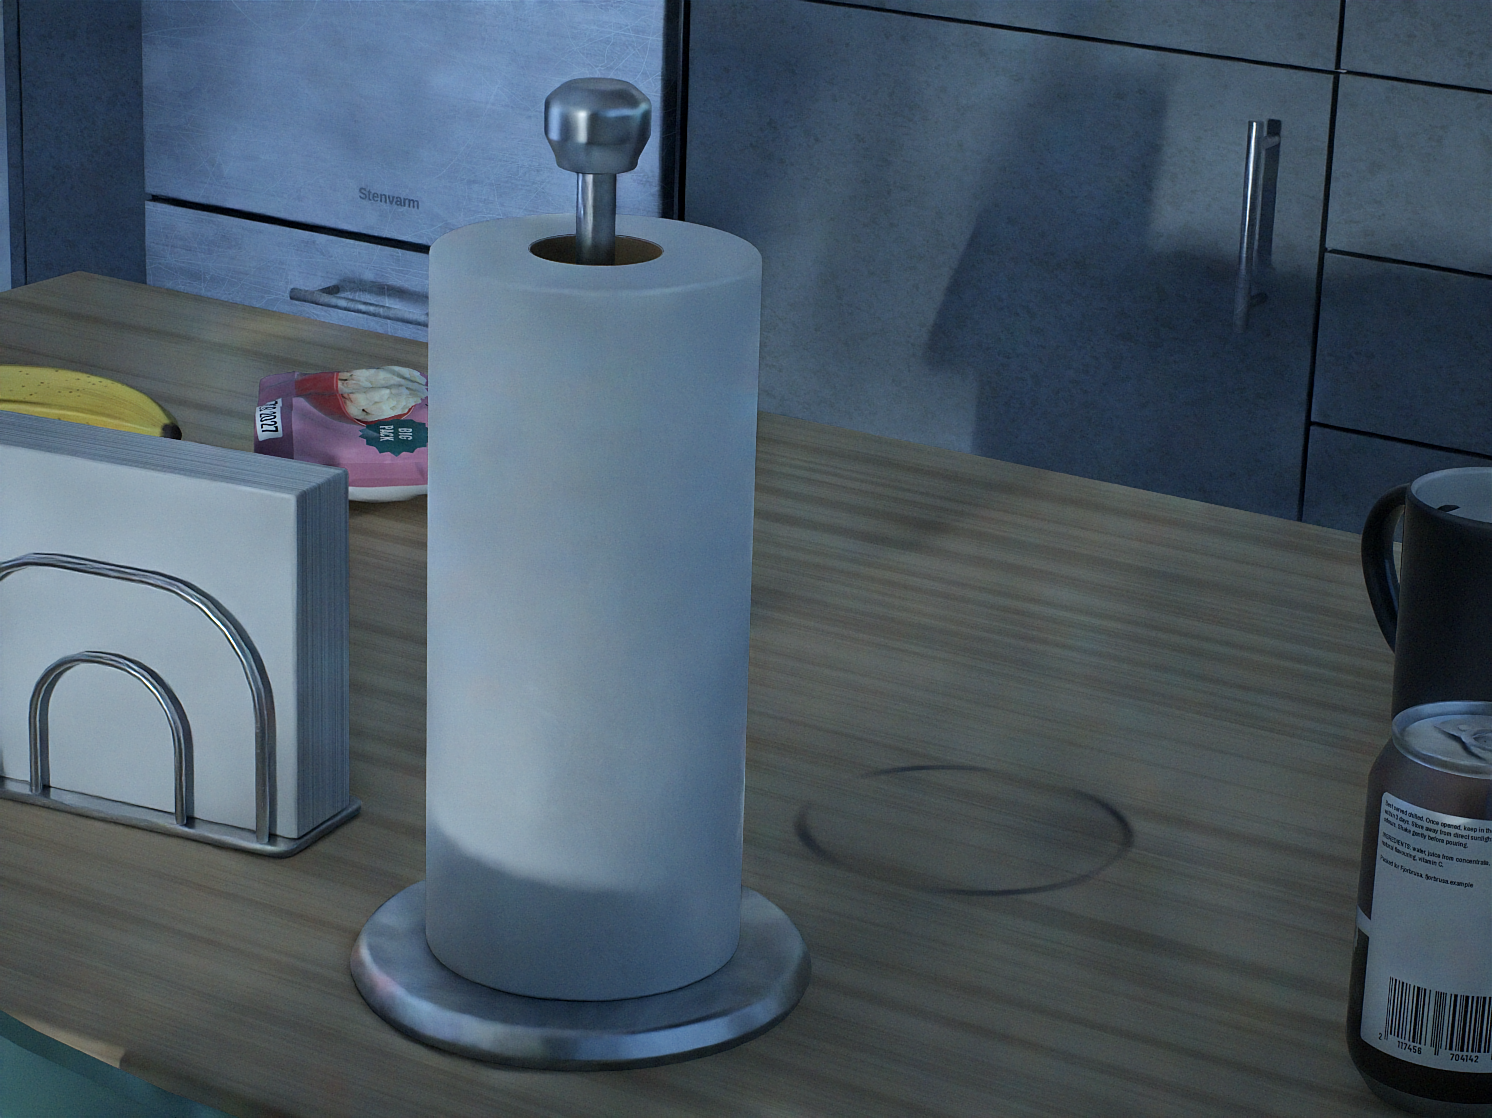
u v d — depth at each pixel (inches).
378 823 51.06
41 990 45.63
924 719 55.60
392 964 45.54
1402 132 111.91
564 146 42.86
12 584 50.79
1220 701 56.75
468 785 44.35
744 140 124.80
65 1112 36.46
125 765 50.83
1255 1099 43.84
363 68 131.78
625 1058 43.93
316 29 132.50
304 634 49.27
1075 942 48.00
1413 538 54.30
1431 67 110.88
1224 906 49.26
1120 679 57.55
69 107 140.99
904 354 123.48
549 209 128.90
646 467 42.66
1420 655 54.49
